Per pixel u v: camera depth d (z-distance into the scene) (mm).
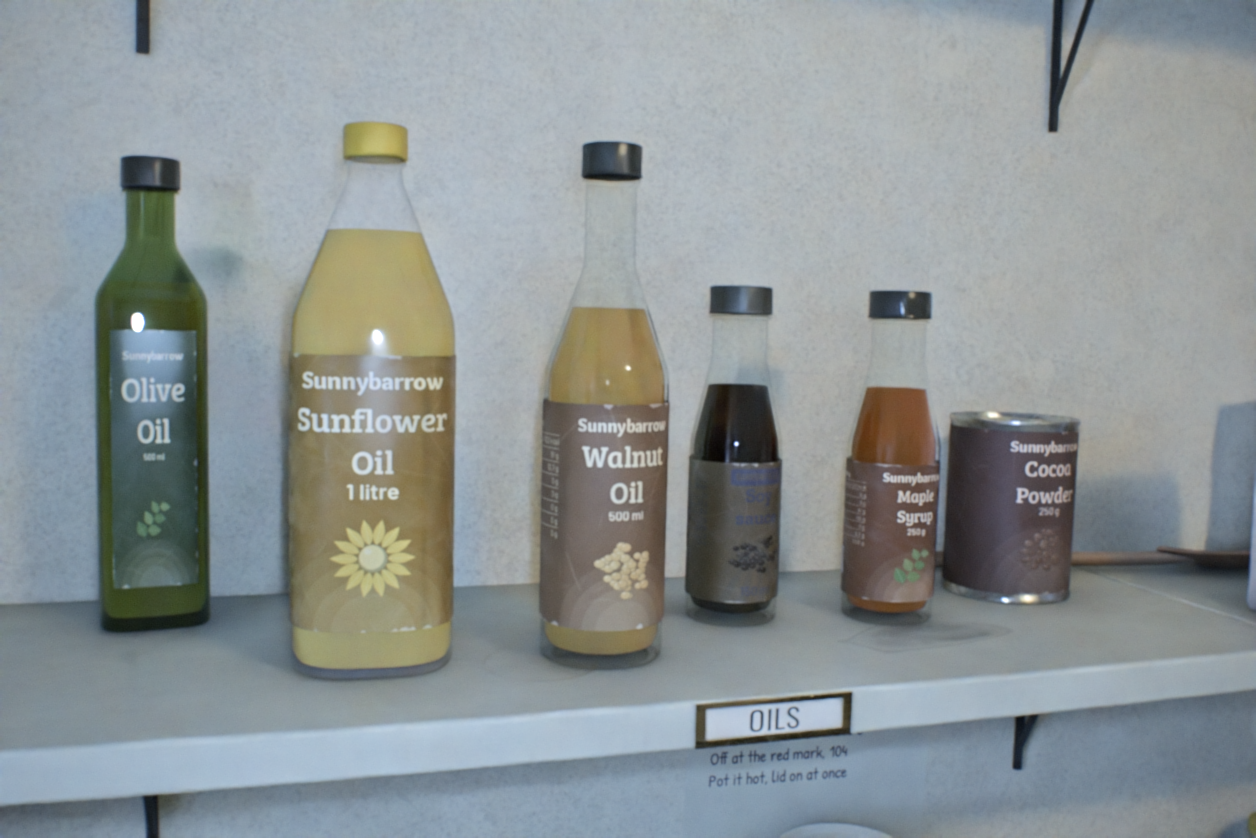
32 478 658
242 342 687
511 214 728
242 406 690
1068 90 844
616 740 511
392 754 481
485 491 739
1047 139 842
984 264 835
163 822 697
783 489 803
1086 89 849
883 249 810
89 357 662
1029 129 837
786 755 822
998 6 820
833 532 818
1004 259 840
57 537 665
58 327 655
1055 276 855
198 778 458
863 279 807
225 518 693
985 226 833
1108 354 876
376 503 530
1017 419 771
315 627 533
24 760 438
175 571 610
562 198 737
